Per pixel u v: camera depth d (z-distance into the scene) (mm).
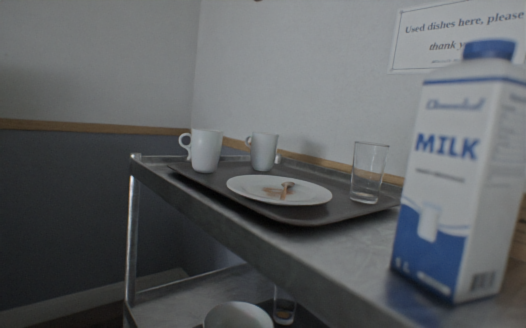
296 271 273
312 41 944
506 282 312
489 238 259
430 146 281
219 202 486
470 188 247
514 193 263
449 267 260
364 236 402
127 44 1340
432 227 276
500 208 258
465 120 252
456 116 259
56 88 1206
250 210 462
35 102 1172
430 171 280
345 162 853
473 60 265
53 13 1157
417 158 293
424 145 286
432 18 666
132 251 707
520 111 245
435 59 662
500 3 571
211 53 1433
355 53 824
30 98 1160
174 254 1681
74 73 1235
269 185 593
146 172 587
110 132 1353
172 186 489
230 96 1307
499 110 233
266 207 472
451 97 264
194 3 1496
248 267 982
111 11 1278
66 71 1217
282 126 1054
